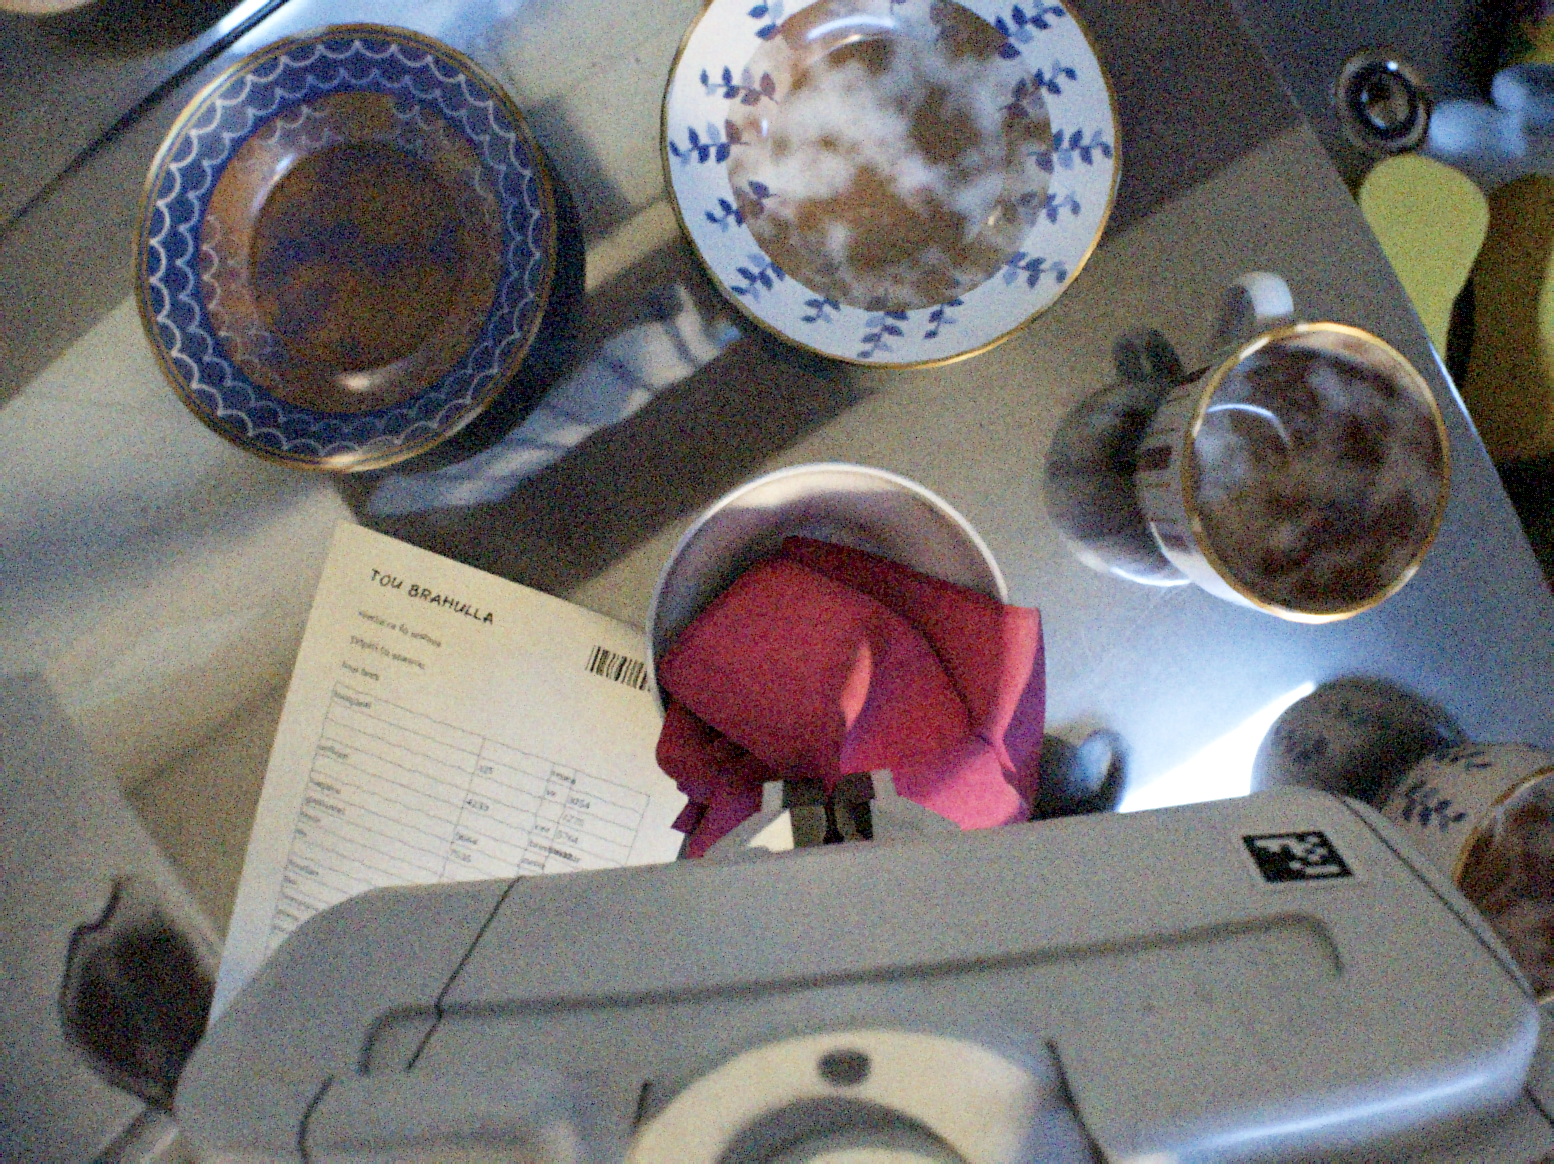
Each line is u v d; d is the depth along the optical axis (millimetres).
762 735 214
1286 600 256
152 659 294
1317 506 280
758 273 270
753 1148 102
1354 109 530
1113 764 302
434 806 299
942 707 239
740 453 291
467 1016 129
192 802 299
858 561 280
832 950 131
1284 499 285
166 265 265
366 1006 129
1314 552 274
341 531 290
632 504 292
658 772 299
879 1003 100
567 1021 126
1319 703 301
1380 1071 93
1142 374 290
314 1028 122
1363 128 532
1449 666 301
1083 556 295
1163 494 245
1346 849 135
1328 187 285
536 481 290
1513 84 501
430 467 289
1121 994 117
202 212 268
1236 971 117
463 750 298
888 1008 100
